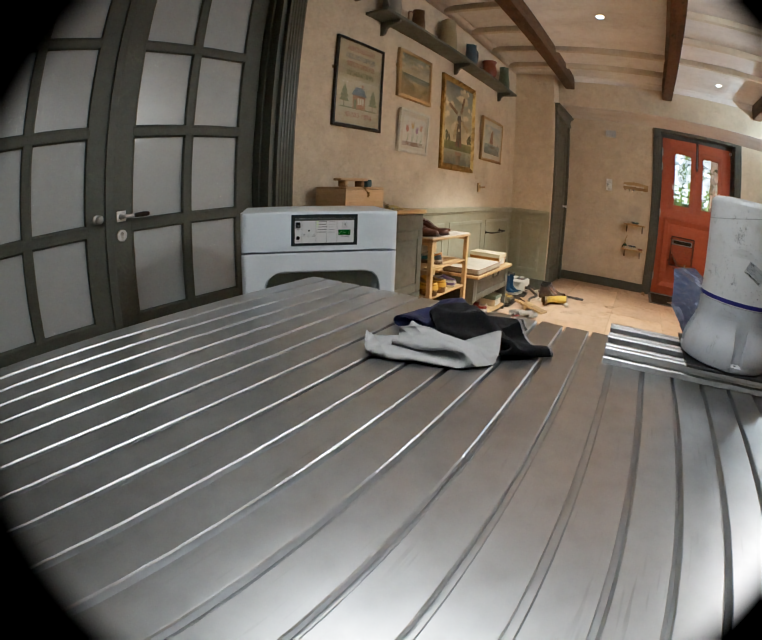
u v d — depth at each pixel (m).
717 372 0.531
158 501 0.297
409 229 2.499
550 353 0.672
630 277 5.295
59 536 0.210
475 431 0.462
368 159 2.498
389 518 0.323
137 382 0.504
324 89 2.033
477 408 0.514
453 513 0.331
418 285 2.722
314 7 1.773
